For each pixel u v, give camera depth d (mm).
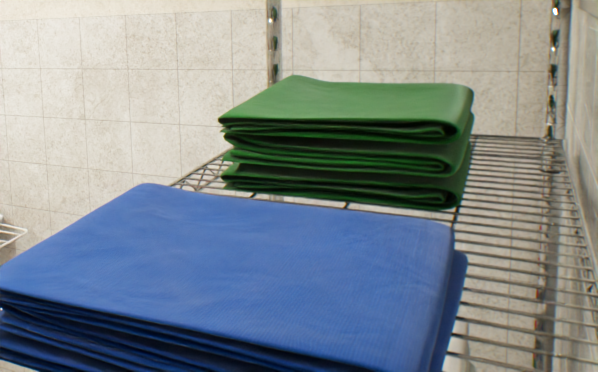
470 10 1395
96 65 1919
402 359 301
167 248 460
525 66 1358
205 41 1726
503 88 1385
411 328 329
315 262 421
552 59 866
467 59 1412
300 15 1585
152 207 539
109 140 1935
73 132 2001
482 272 1460
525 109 1370
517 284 478
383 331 325
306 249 444
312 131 686
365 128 650
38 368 401
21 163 2131
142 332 359
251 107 760
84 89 1955
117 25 1861
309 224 488
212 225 502
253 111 738
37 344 409
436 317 345
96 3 1886
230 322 346
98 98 1933
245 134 733
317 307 357
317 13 1563
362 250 431
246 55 1673
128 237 479
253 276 407
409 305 352
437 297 365
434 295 366
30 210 2142
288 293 379
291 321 343
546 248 901
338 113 723
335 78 1564
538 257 912
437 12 1429
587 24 758
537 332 411
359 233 460
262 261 430
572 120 897
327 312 350
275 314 353
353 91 867
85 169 1998
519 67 1364
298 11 1586
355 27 1523
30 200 2135
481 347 1485
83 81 1952
